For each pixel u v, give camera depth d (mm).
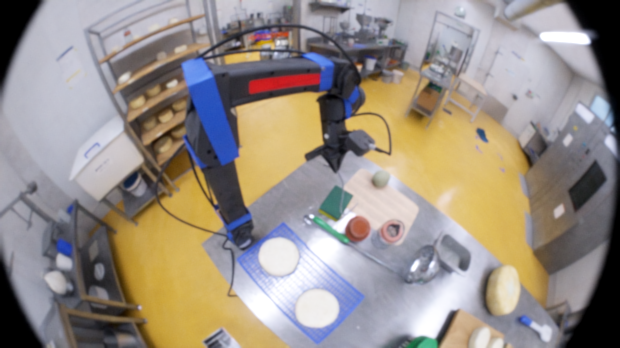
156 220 1342
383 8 2940
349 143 338
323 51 2729
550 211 765
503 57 1919
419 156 1942
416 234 485
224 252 450
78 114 649
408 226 503
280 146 1977
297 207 551
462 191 1609
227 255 446
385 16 3219
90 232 1070
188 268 1115
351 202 561
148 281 964
